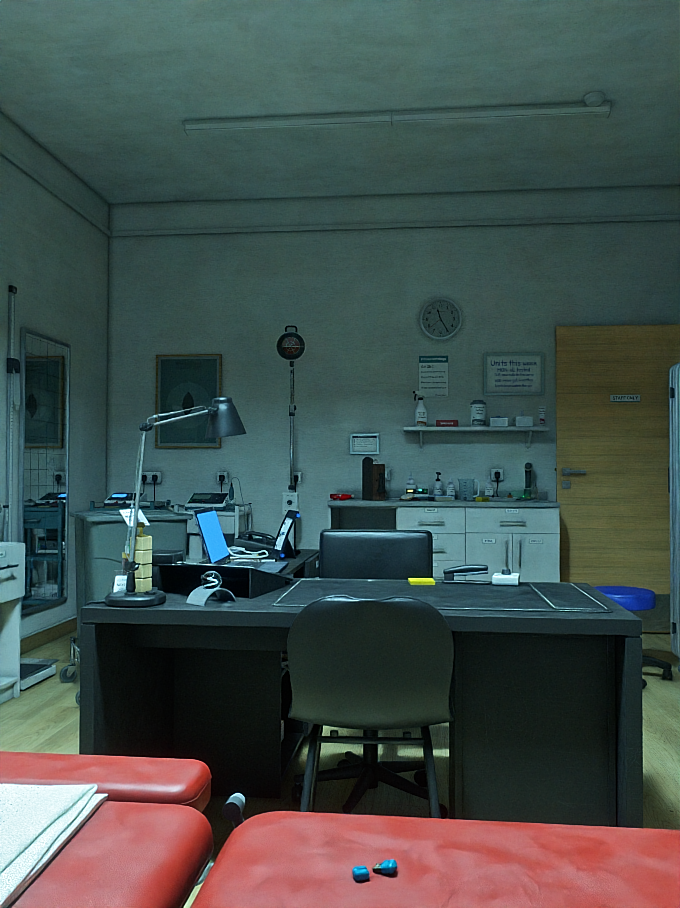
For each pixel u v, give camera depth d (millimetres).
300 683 1885
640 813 1869
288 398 5836
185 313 5934
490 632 2003
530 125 4638
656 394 5413
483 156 5091
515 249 5690
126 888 812
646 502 5403
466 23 3594
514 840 916
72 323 5387
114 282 5997
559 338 5489
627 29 3638
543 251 5669
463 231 5732
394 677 1853
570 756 1982
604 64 3948
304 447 5815
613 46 3782
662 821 2453
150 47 3804
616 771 1972
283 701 3115
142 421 5948
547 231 5669
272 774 2619
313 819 975
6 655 3801
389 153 5048
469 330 5710
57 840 888
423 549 2821
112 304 5995
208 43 3767
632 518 5410
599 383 5454
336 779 2586
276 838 924
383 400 5763
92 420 5712
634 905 777
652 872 841
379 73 4043
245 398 5870
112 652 2134
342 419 5791
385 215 5794
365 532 2855
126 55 3878
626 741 1876
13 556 3711
